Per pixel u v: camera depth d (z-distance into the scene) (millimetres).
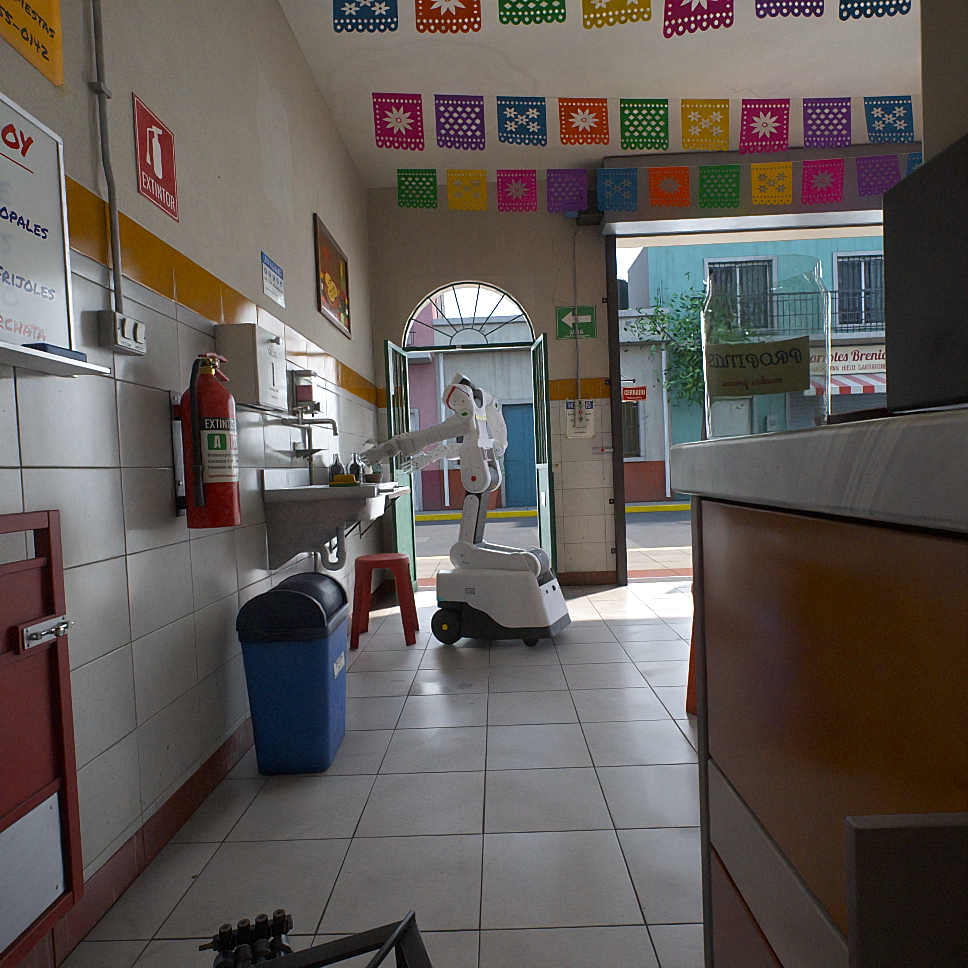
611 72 3389
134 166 1579
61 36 1320
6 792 996
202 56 1994
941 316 244
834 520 297
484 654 3073
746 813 419
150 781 1525
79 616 1293
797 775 344
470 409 3000
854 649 283
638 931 1220
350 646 3304
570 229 4635
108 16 1495
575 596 4331
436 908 1307
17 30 1195
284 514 2347
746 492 367
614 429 4599
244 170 2304
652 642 3157
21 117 1175
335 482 2320
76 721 1271
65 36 1336
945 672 225
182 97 1849
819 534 310
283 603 1872
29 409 1178
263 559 2312
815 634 318
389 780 1859
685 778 1798
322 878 1420
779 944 374
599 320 4656
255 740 1917
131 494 1494
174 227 1769
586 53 3224
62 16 1329
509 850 1495
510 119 3340
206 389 1654
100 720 1346
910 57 3368
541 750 2012
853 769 288
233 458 1697
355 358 4054
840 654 295
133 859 1444
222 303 2050
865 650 274
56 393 1252
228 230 2139
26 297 1169
